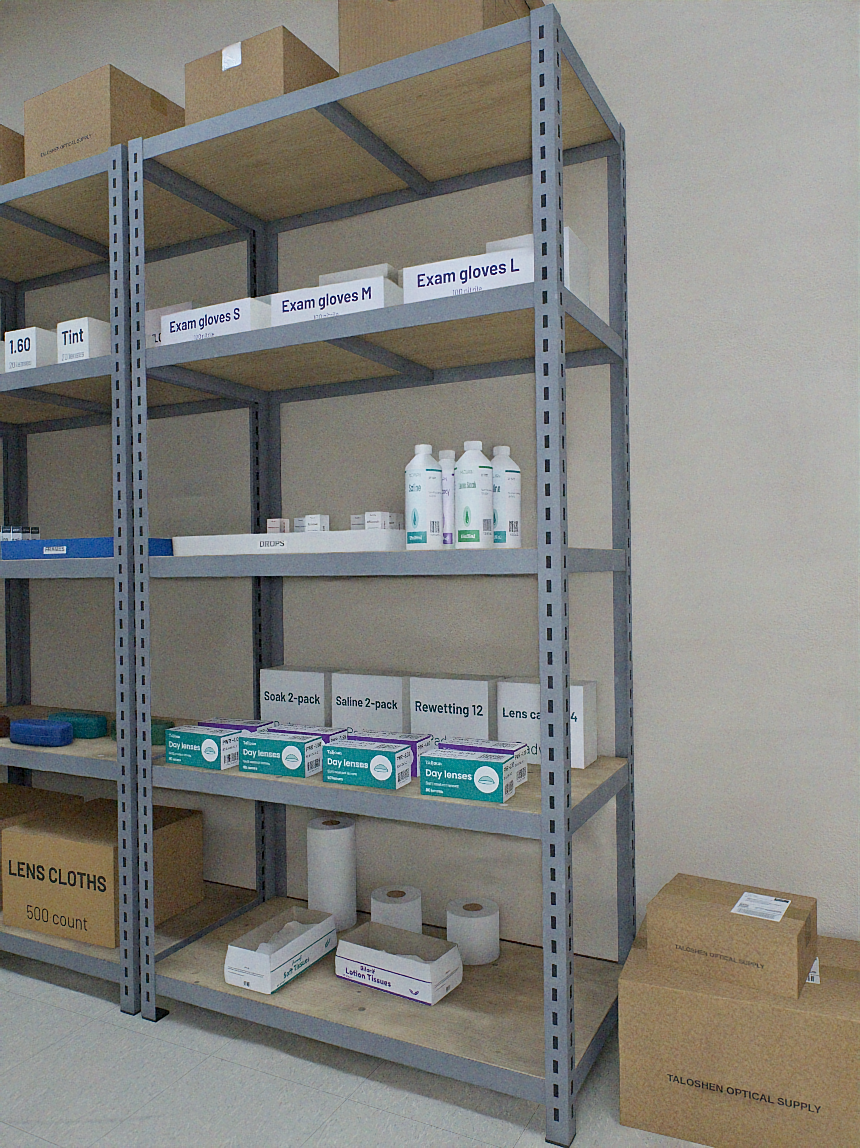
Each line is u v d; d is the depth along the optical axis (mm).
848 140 1572
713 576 1686
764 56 1636
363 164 1856
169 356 1722
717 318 1679
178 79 2300
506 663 1885
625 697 1758
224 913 2053
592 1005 1601
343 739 1644
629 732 1724
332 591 2090
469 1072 1434
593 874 1800
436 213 1954
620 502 1760
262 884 2157
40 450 2556
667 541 1726
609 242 1766
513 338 1685
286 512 2151
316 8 2098
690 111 1699
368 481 2042
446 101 1609
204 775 1690
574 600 1814
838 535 1585
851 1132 1277
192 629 2293
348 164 1855
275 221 2146
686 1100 1370
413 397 1985
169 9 2312
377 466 2030
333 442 2085
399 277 1807
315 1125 1422
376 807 1512
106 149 1901
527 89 1572
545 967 1369
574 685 1678
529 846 1864
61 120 1976
